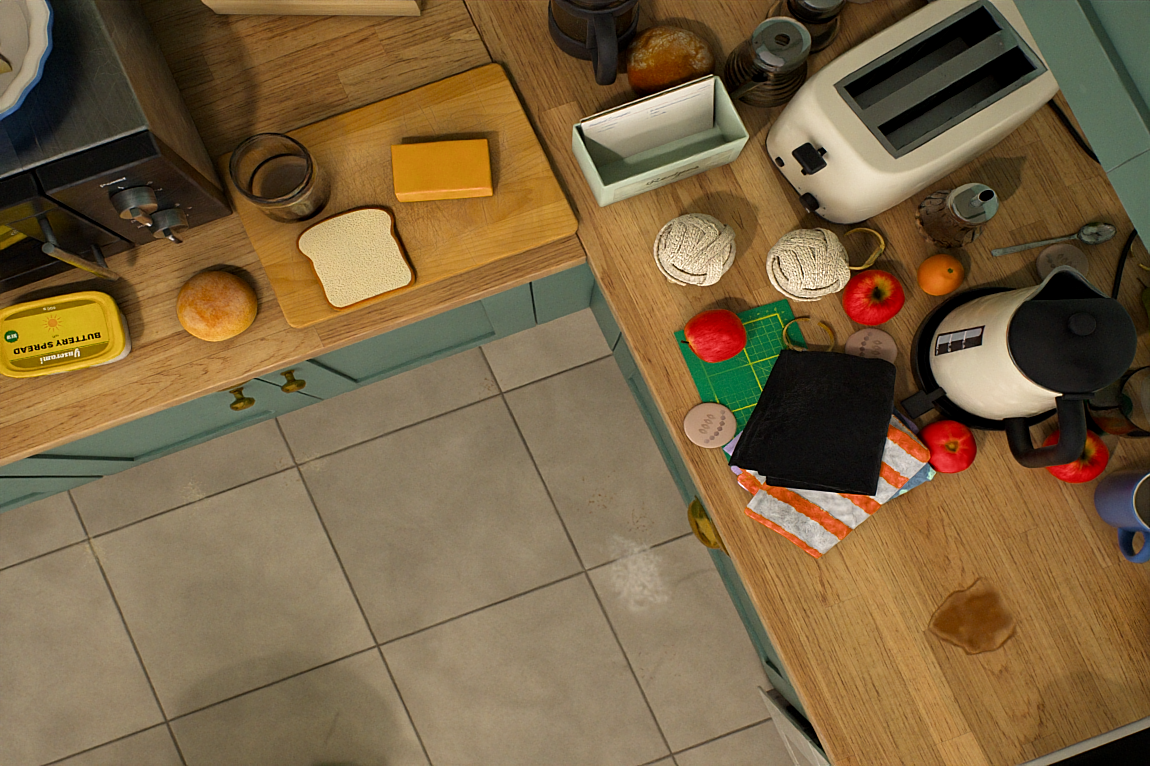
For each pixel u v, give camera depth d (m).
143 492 2.243
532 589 2.227
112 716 2.196
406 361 2.044
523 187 1.362
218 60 1.398
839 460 1.283
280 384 1.757
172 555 2.230
